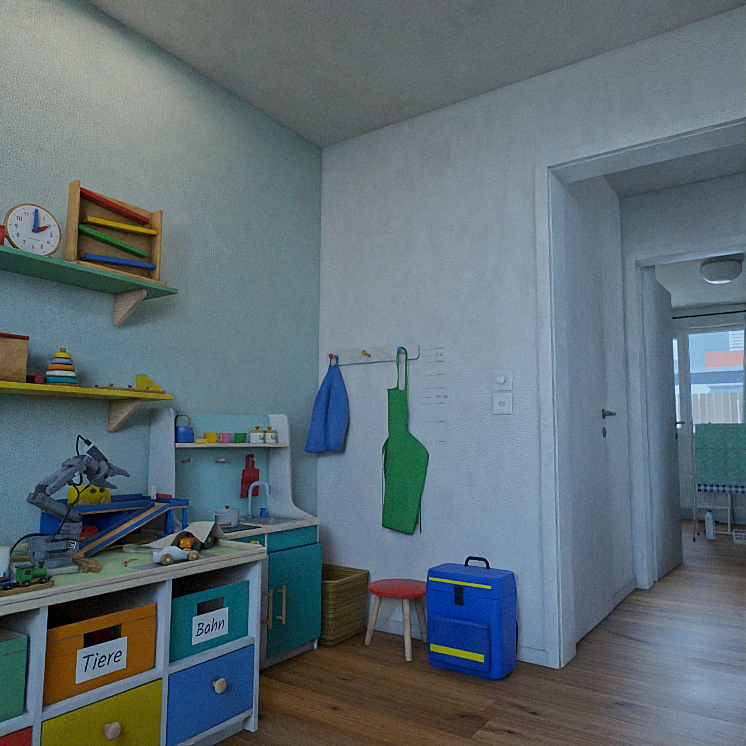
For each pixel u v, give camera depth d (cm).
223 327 265.1
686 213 371.4
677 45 232.0
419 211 290.8
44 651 134.3
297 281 307.0
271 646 232.1
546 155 256.3
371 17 227.6
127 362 225.8
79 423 209.3
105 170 222.6
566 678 225.7
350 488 299.1
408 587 255.2
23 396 194.6
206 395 255.4
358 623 275.3
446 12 224.7
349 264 311.8
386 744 175.8
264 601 230.3
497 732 183.4
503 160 268.5
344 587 267.1
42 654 133.9
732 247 358.1
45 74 206.1
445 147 285.8
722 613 313.3
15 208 187.1
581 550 276.2
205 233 259.6
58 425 203.3
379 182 305.7
